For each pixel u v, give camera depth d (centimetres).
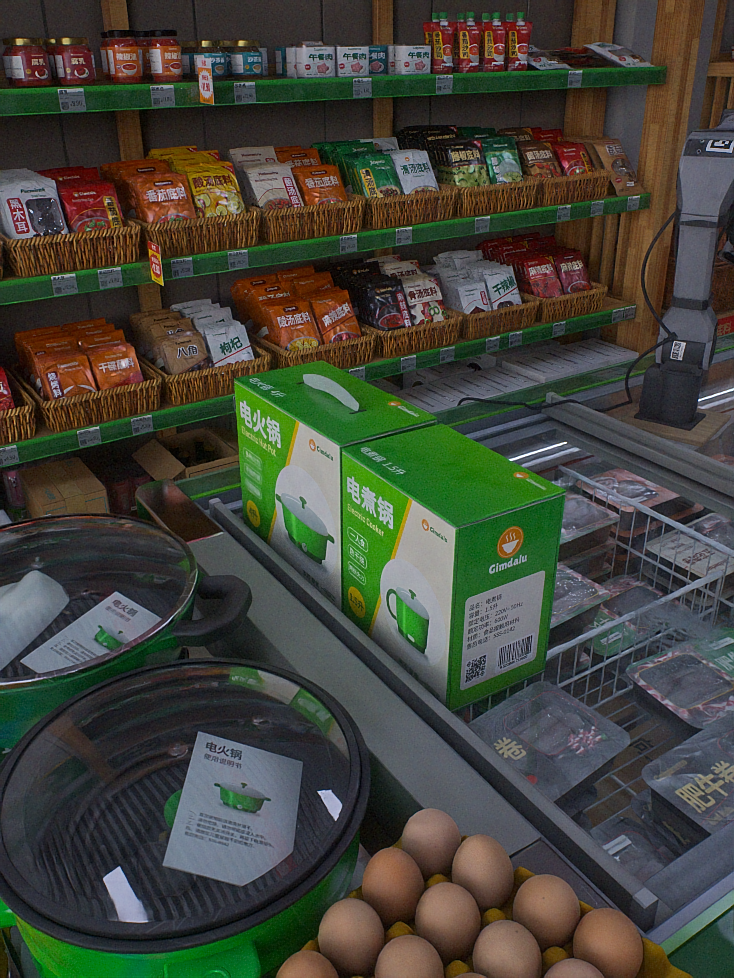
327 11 262.3
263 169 237.0
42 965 62.7
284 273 274.1
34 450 216.1
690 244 126.6
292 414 99.8
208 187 224.4
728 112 143.4
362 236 244.6
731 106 336.0
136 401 226.6
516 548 82.5
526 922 57.0
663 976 56.1
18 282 199.4
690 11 276.0
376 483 87.4
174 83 201.8
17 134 229.2
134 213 223.7
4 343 247.0
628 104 317.8
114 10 227.2
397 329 269.5
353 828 62.7
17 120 228.0
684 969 60.0
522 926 55.7
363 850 75.2
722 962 60.6
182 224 215.0
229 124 258.8
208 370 233.9
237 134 261.3
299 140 272.7
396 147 272.5
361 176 249.2
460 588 80.4
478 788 74.3
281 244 231.9
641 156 300.8
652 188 300.3
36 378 229.4
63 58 190.3
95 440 223.7
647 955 56.1
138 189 218.0
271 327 256.0
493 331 288.5
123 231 207.7
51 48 198.7
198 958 56.4
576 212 285.6
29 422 213.6
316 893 60.4
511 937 54.4
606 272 332.2
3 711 78.4
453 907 56.5
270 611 97.9
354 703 84.1
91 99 193.5
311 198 239.9
